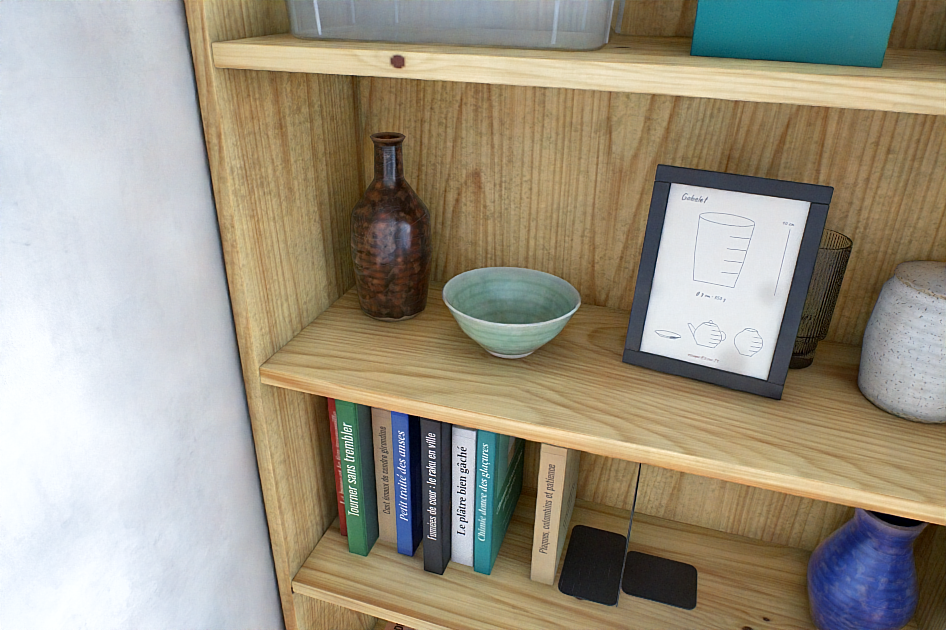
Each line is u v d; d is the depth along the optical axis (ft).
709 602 2.709
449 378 2.258
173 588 2.169
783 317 2.093
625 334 2.554
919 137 2.156
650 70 1.509
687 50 1.820
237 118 1.988
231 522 2.437
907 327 1.971
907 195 2.239
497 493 2.691
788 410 2.117
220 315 2.188
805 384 2.255
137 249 1.796
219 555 2.394
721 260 2.153
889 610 2.320
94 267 1.668
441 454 2.523
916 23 2.028
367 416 2.667
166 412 2.009
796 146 2.284
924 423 2.060
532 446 3.200
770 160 2.329
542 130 2.536
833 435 2.002
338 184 2.646
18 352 1.499
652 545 2.982
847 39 1.543
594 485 3.184
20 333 1.497
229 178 1.998
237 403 2.358
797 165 2.309
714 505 3.019
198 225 2.015
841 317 2.483
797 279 2.052
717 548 2.970
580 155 2.532
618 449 1.979
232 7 1.888
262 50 1.787
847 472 1.851
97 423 1.755
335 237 2.691
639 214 2.558
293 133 2.286
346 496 2.768
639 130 2.425
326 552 2.919
